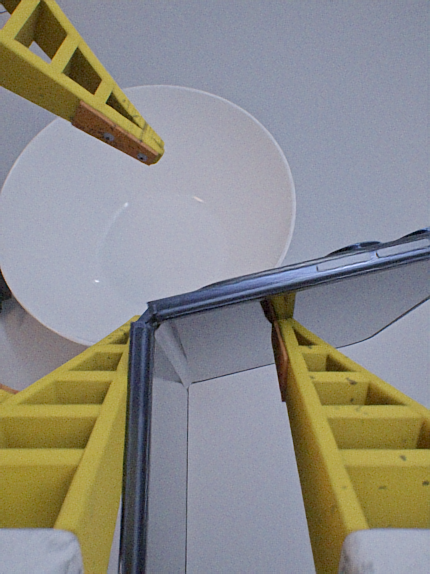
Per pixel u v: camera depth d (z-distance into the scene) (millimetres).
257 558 410
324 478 76
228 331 130
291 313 128
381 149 549
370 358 465
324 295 117
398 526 82
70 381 101
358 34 612
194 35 631
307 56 605
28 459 77
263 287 105
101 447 79
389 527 82
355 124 563
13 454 78
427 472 77
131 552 90
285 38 618
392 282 122
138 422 97
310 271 106
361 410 91
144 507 92
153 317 107
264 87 592
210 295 105
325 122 567
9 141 588
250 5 643
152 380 100
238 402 458
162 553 117
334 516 69
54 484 78
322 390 102
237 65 608
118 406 91
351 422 89
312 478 85
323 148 554
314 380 101
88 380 101
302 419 94
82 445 91
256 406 455
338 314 145
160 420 115
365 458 78
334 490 71
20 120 599
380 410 91
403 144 549
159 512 112
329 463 76
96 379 101
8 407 90
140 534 91
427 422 88
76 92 131
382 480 78
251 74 601
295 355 112
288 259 508
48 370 482
